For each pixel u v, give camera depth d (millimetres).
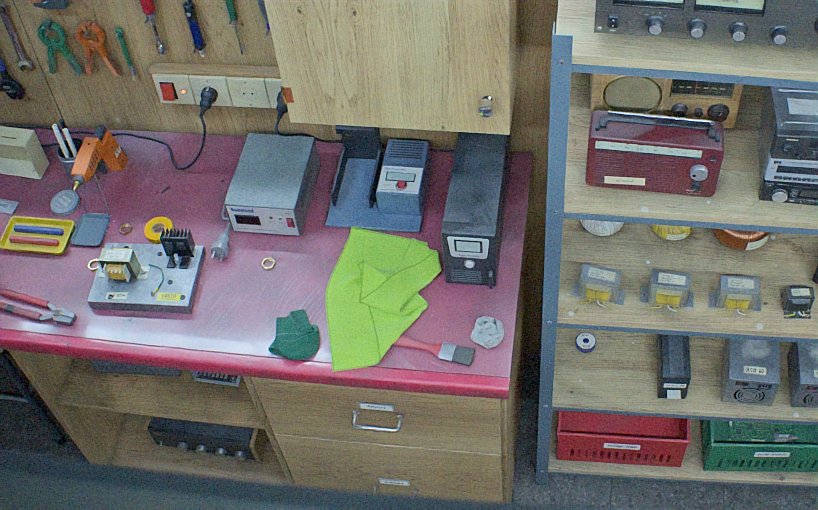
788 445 2489
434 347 1959
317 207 2189
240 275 2076
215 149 2296
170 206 2190
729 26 1503
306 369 1938
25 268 2082
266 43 2096
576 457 2616
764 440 2655
